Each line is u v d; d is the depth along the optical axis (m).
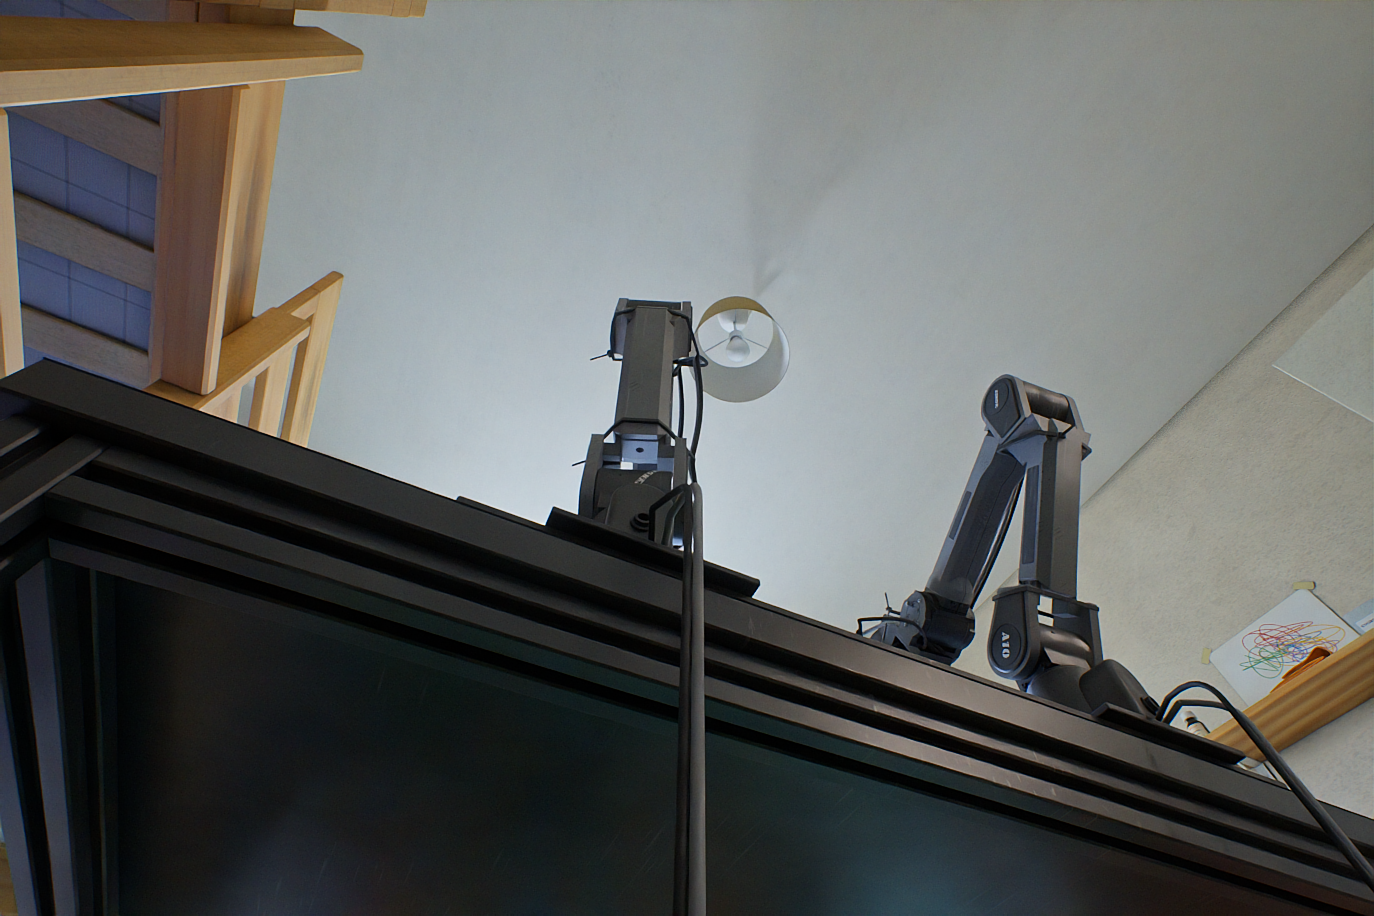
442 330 2.108
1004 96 1.727
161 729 0.428
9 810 0.408
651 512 0.409
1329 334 1.590
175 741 0.435
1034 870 0.510
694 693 0.256
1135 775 0.440
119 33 0.468
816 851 0.499
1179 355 2.112
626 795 0.461
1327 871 0.468
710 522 2.508
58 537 0.290
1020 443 0.713
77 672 0.356
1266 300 2.010
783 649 0.380
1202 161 1.804
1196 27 1.641
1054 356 2.121
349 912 0.564
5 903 1.505
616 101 1.750
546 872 0.522
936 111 1.749
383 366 2.179
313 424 2.303
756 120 1.769
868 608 2.740
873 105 1.744
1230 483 1.965
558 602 0.349
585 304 2.055
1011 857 0.500
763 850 0.499
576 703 0.345
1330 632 1.602
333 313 1.177
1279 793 0.486
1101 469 2.352
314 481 0.329
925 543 2.548
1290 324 1.987
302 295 1.043
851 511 2.470
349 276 2.017
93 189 0.744
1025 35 1.654
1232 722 1.559
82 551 0.293
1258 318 2.042
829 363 2.148
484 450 2.350
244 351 0.818
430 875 0.527
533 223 1.924
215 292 0.666
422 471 2.403
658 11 1.641
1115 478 2.348
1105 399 2.201
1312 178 1.824
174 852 0.513
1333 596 1.627
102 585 0.346
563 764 0.442
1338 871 0.473
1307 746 1.561
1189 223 1.892
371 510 0.330
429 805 0.472
